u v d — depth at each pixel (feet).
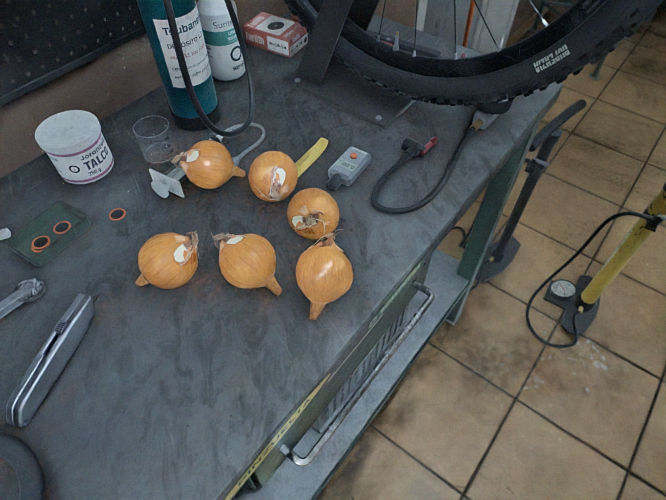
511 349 5.158
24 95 2.480
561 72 2.134
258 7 3.473
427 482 4.344
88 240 2.265
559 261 5.885
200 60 2.472
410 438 4.581
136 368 1.874
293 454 1.980
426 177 2.542
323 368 1.879
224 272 1.967
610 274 4.862
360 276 2.149
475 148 2.687
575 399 4.824
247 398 1.804
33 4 2.255
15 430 1.726
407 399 4.813
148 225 2.324
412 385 4.903
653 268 5.828
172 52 2.365
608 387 4.903
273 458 1.989
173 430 1.730
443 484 4.335
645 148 7.189
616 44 1.993
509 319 5.383
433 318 4.411
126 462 1.662
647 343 5.211
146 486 1.616
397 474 4.383
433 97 2.641
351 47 2.802
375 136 2.745
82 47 2.538
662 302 5.532
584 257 5.926
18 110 2.492
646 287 5.658
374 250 2.239
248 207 2.401
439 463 4.445
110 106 2.908
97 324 1.992
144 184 2.496
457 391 4.867
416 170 2.574
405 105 2.884
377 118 2.786
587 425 4.667
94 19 2.516
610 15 1.868
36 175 2.532
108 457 1.672
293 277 2.143
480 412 4.738
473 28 8.461
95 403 1.788
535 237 6.116
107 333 1.966
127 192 2.460
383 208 2.362
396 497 4.267
